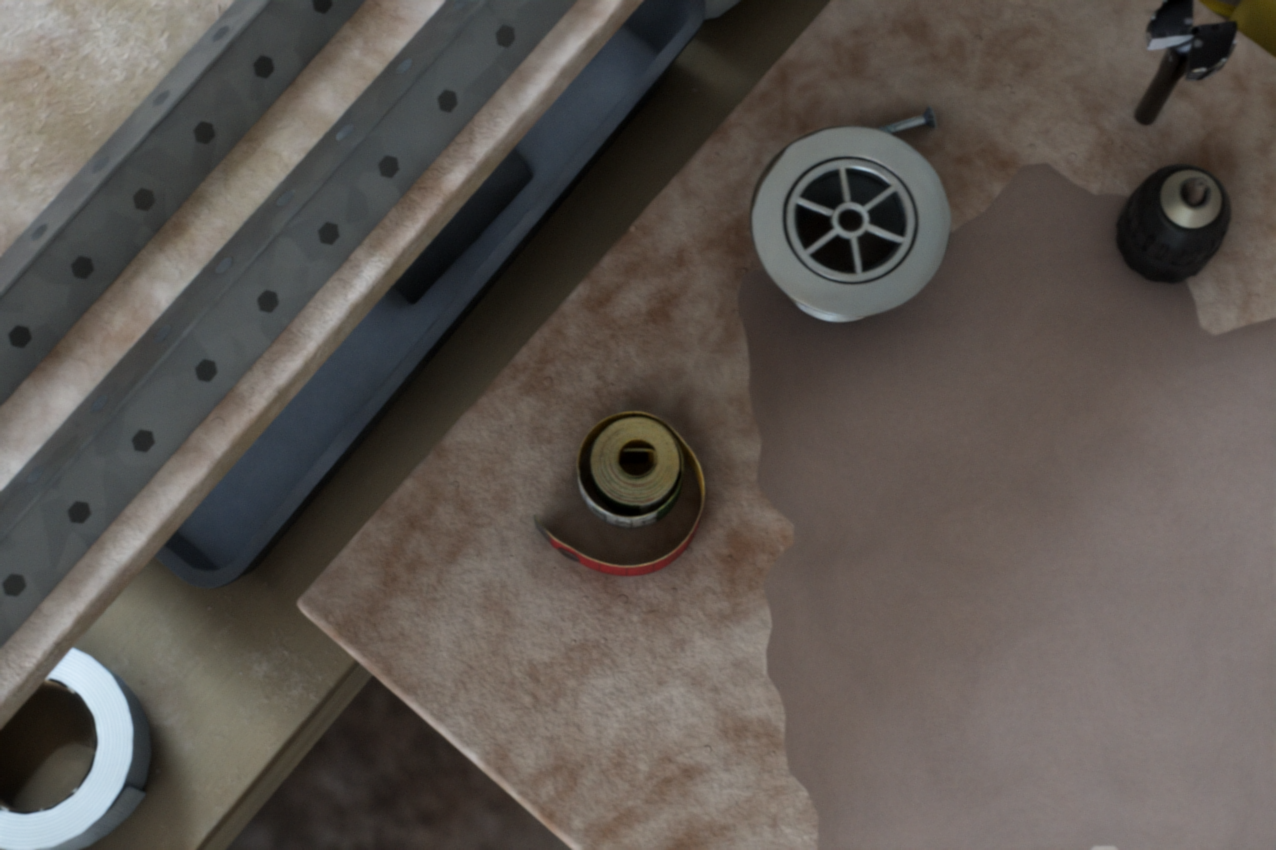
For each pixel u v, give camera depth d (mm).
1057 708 878
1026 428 907
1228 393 911
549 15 732
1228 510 898
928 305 921
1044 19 955
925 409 909
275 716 1295
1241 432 907
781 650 884
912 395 911
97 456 682
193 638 1307
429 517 898
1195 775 871
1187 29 862
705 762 872
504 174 1364
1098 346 916
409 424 1340
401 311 1354
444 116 719
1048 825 866
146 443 690
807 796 869
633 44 1399
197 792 1283
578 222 1374
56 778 1285
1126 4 957
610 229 1373
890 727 876
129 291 710
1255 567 892
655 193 1379
